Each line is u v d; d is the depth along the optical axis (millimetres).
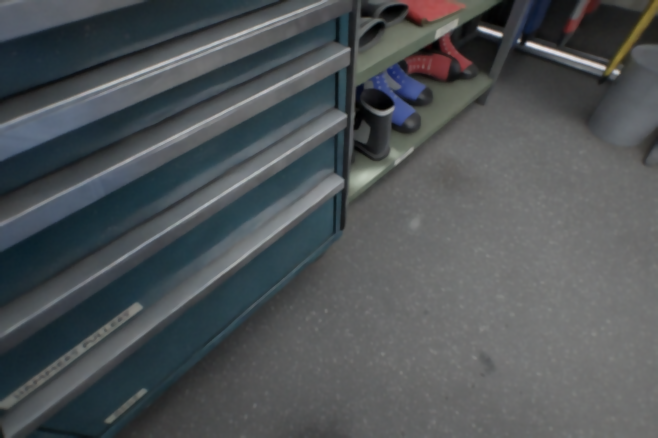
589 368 742
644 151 1208
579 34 1577
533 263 913
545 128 1298
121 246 351
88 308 377
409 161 1180
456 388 717
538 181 1114
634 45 1473
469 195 1075
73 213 305
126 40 262
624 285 870
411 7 819
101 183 283
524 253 934
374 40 708
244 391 715
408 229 989
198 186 397
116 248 350
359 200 1063
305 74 390
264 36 322
